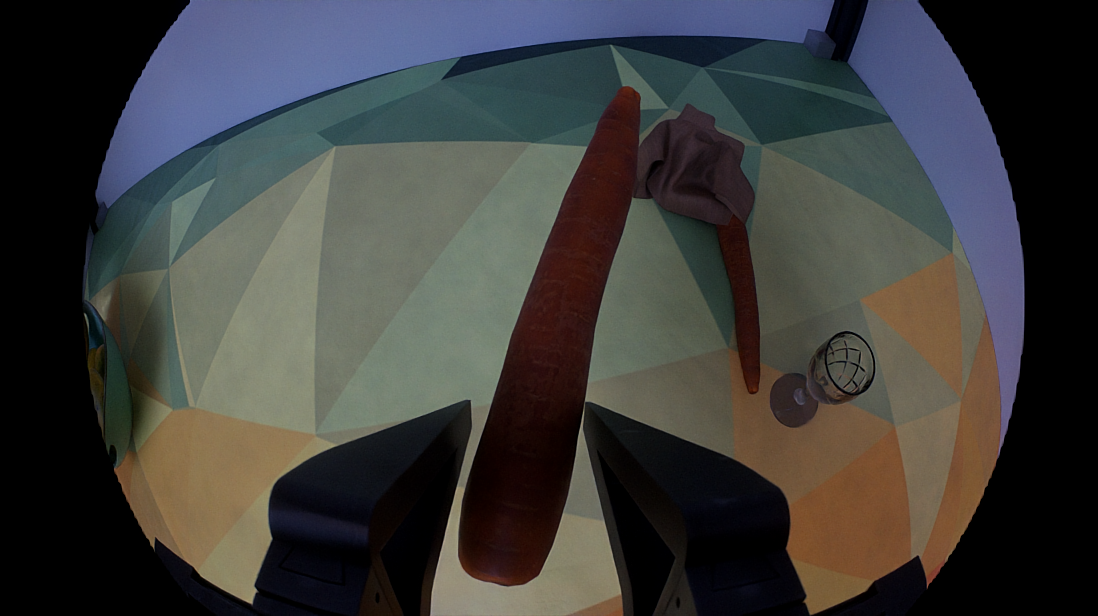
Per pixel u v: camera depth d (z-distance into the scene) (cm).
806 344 39.0
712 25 57.2
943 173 44.5
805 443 35.2
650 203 45.6
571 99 52.3
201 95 46.7
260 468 34.8
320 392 38.1
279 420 36.9
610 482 11.7
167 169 52.8
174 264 44.6
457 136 50.1
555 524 12.0
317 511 6.4
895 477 32.9
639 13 54.6
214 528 31.7
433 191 46.8
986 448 31.6
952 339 38.3
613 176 14.9
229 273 43.6
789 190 46.4
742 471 8.1
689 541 6.5
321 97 55.1
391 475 7.8
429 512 10.6
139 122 42.3
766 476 34.3
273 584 5.3
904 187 47.4
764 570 6.2
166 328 40.8
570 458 12.6
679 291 41.5
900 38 42.3
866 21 48.8
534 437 12.1
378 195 46.9
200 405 37.1
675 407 37.2
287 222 46.1
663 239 43.8
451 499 11.8
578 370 13.1
